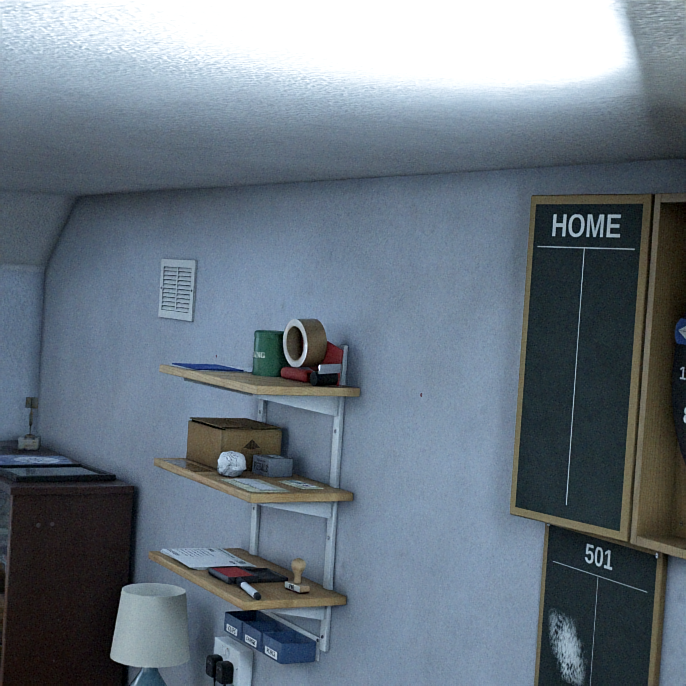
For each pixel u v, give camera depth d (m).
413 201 2.926
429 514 2.832
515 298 2.607
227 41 1.383
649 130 1.892
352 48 1.377
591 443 2.258
